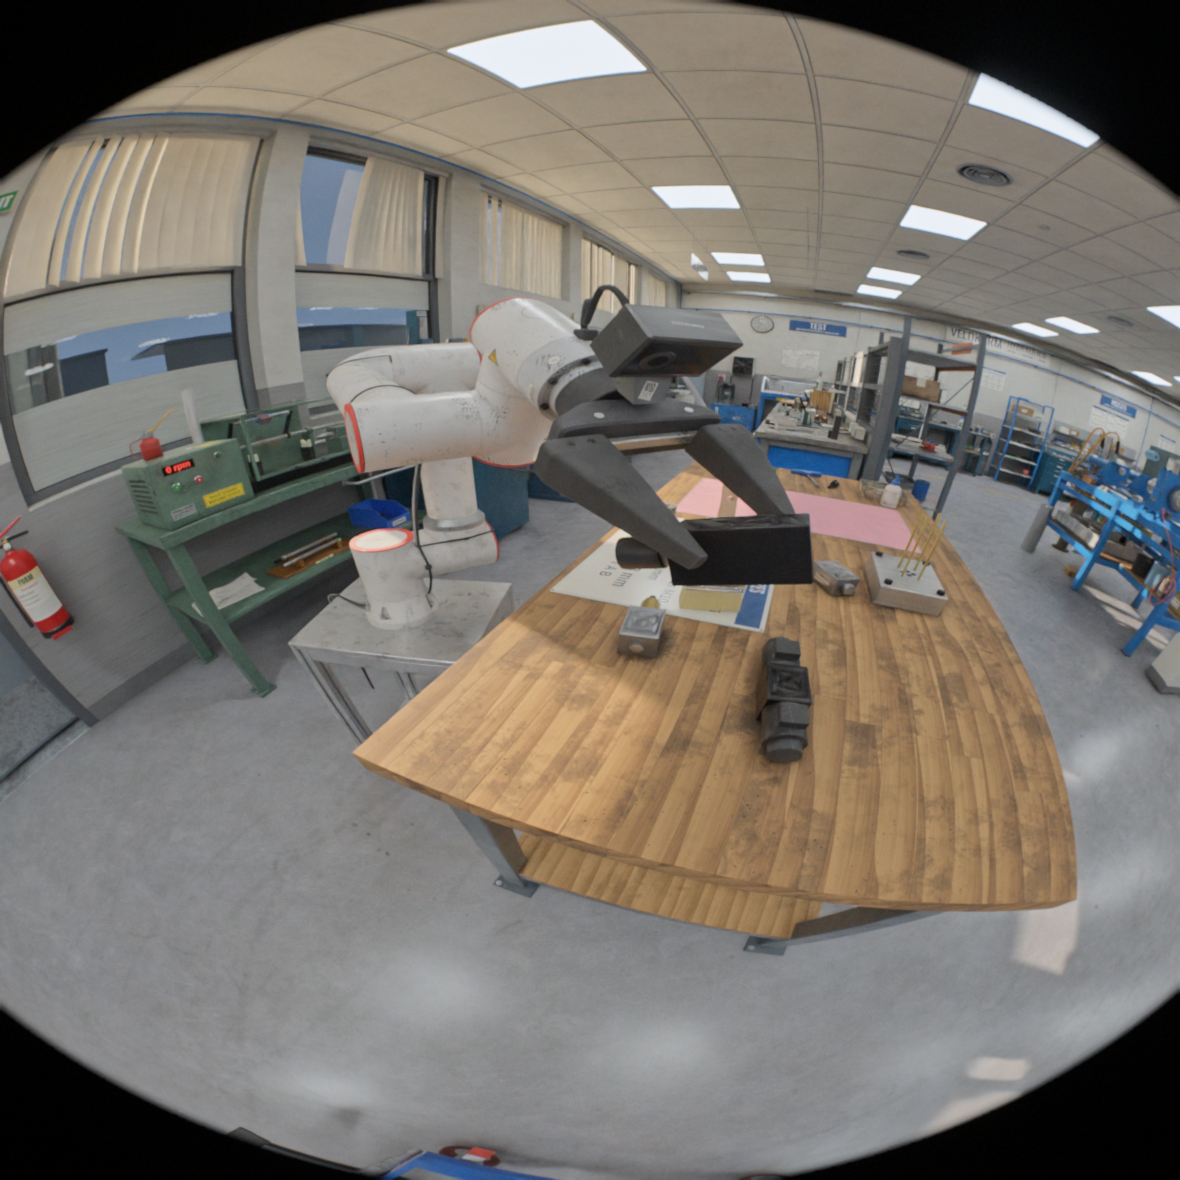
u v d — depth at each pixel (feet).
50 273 1.393
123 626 4.366
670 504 3.143
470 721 1.525
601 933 2.584
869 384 7.352
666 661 1.835
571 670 1.785
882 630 2.010
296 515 6.646
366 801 3.707
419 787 1.309
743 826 1.124
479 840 2.100
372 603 2.829
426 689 1.667
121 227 1.706
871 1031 1.260
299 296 5.035
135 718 4.242
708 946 2.412
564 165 5.286
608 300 13.542
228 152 1.713
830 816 1.123
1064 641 5.753
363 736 3.451
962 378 16.684
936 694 1.576
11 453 2.464
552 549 8.745
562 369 0.884
